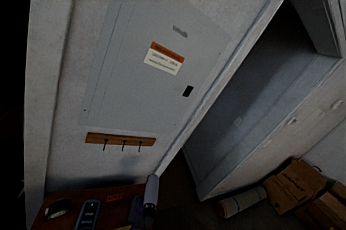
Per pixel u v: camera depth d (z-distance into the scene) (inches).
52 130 15.35
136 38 13.04
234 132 52.54
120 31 12.29
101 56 13.02
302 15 24.68
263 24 17.11
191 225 44.59
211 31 15.47
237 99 56.29
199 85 19.58
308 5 21.67
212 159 57.63
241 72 58.88
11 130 35.94
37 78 11.59
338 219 58.01
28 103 12.38
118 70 14.07
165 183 54.59
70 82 13.31
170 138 24.11
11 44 21.37
